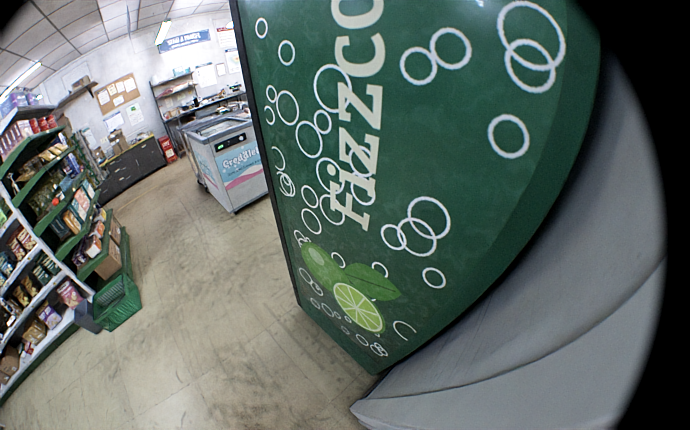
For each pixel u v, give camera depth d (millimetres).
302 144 414
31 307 792
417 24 125
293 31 240
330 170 395
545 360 69
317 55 247
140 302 1428
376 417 382
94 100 2181
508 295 236
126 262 1570
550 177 107
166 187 2841
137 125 3157
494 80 108
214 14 2607
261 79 377
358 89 242
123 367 1040
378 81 213
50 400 620
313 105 324
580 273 76
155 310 1388
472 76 124
